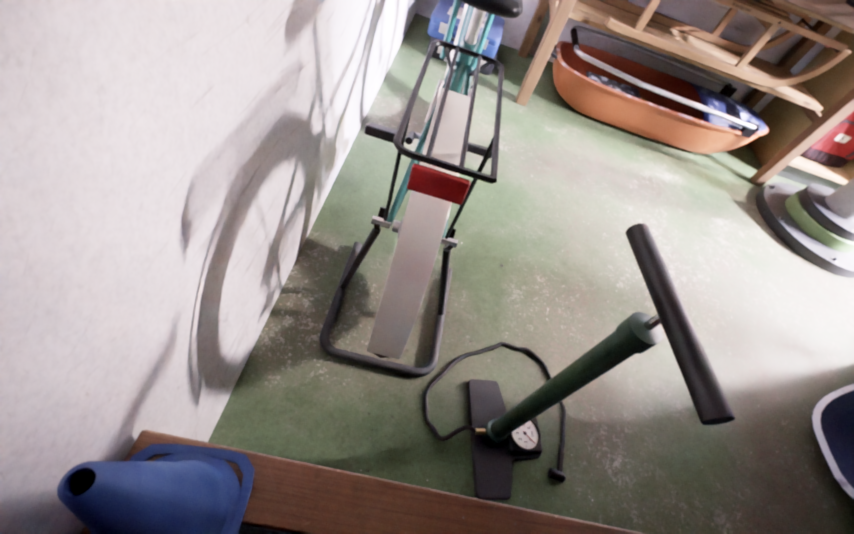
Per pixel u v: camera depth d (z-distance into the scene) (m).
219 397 0.738
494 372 0.983
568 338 1.104
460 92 0.863
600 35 1.915
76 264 0.315
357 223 1.145
